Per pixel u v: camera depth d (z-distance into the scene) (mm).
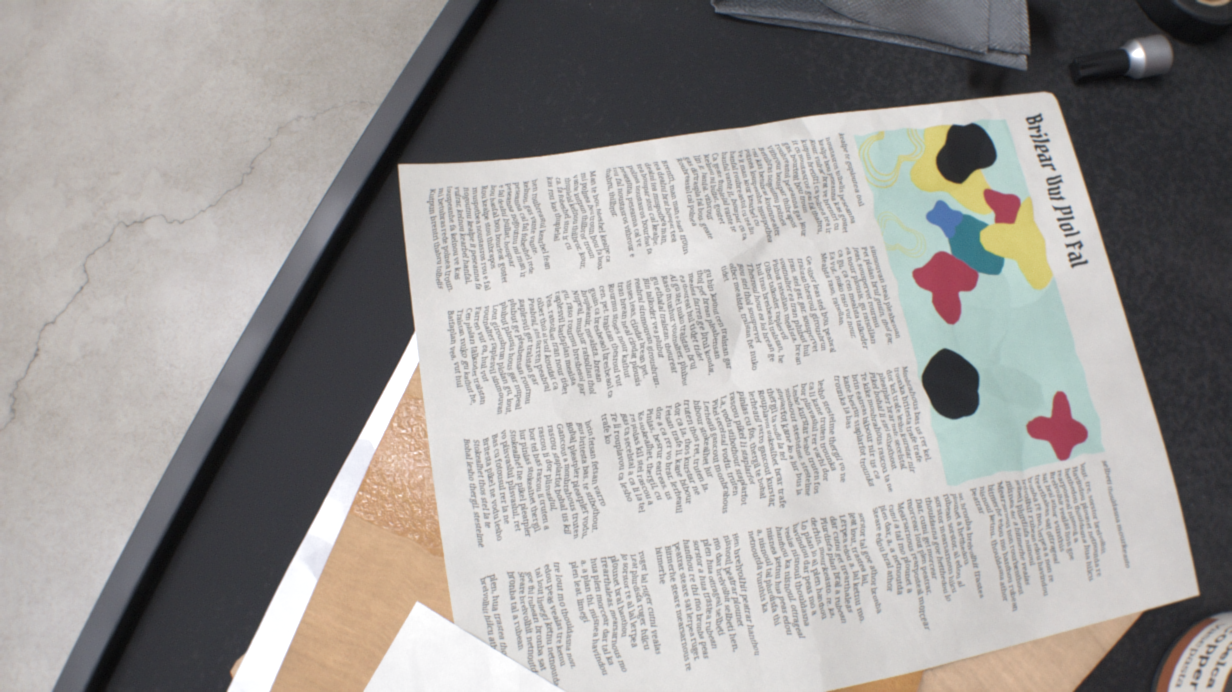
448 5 352
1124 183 353
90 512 1217
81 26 1397
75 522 1213
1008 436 319
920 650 300
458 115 353
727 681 296
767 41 363
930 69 362
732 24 365
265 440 322
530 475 312
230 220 1321
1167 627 312
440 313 327
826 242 338
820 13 360
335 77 1378
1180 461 327
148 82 1373
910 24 359
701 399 319
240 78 1376
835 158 348
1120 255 345
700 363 322
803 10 360
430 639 299
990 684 302
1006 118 357
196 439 311
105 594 297
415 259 329
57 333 1276
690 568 304
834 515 311
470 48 360
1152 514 317
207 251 1309
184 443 310
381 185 347
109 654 298
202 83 1373
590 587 303
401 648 299
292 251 327
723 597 302
